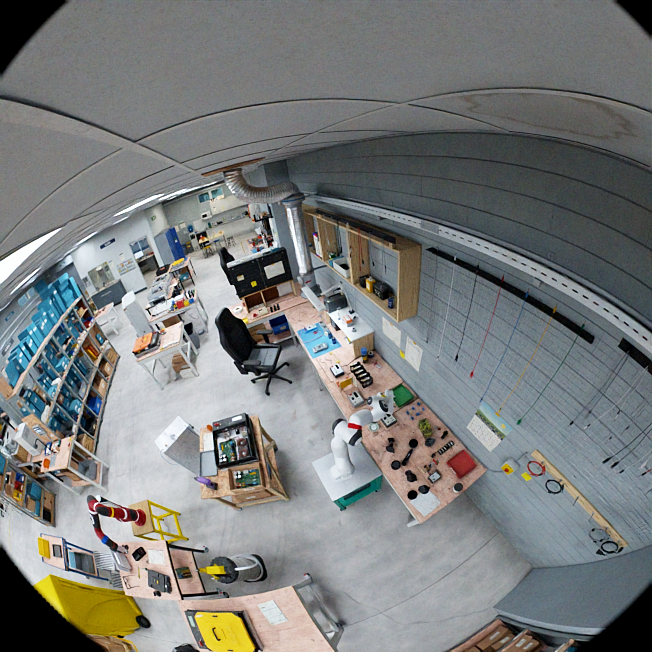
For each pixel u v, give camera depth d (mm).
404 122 733
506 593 729
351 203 1889
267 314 3717
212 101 237
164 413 3079
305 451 2601
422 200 1327
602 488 488
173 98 172
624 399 467
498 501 1387
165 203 8894
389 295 2044
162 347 3233
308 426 2894
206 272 7780
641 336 352
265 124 516
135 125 188
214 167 1434
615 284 484
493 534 1384
